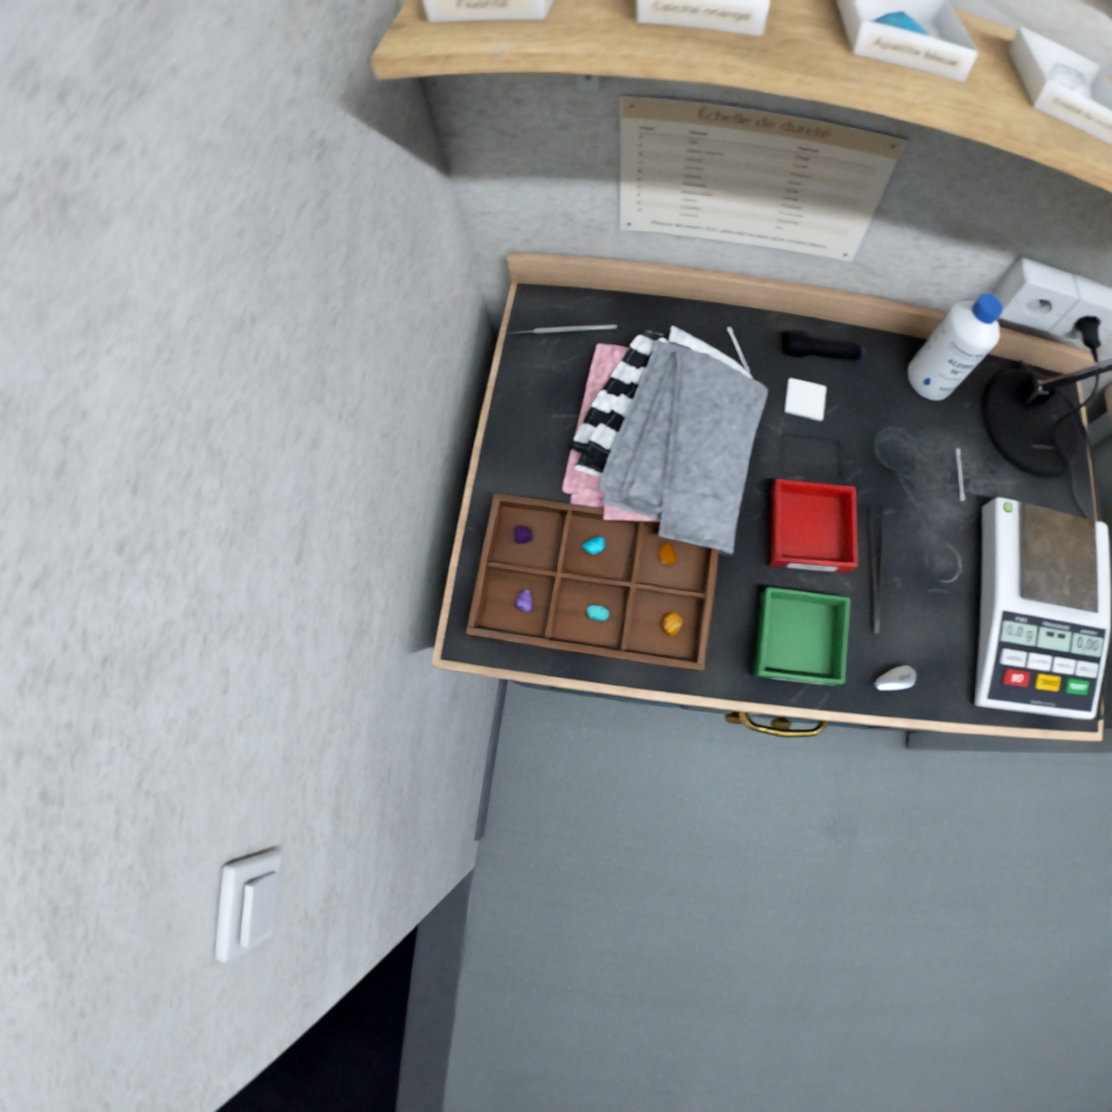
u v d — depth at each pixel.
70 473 0.262
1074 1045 1.223
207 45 0.265
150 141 0.255
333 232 0.476
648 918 1.443
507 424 0.822
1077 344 0.752
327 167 0.440
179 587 0.364
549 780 1.538
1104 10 0.276
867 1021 1.331
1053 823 1.410
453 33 0.351
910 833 1.445
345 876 0.679
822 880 1.435
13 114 0.162
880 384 0.808
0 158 0.167
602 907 1.456
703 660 0.711
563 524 0.779
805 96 0.340
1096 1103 1.136
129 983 0.306
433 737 1.008
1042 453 0.750
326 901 0.627
